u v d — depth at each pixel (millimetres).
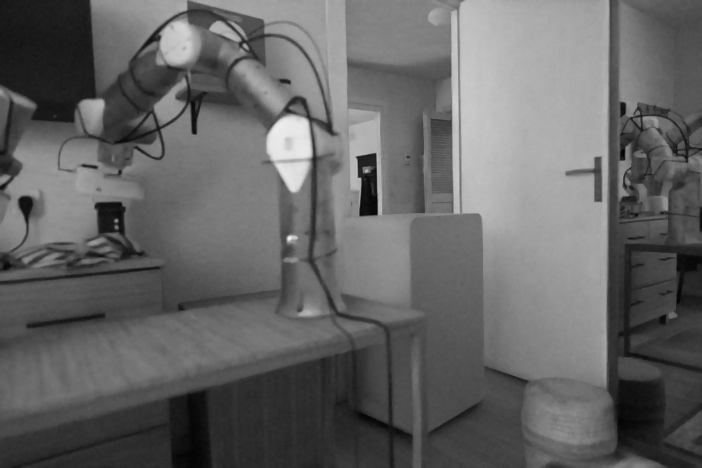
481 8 2430
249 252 1880
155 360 715
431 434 1833
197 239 1755
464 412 2016
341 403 2142
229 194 1822
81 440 1145
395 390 1805
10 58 1280
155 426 1260
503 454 1674
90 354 755
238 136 1836
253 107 1073
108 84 1563
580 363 2099
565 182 2108
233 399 1405
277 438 1497
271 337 824
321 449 1595
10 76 1281
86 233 1539
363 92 5213
